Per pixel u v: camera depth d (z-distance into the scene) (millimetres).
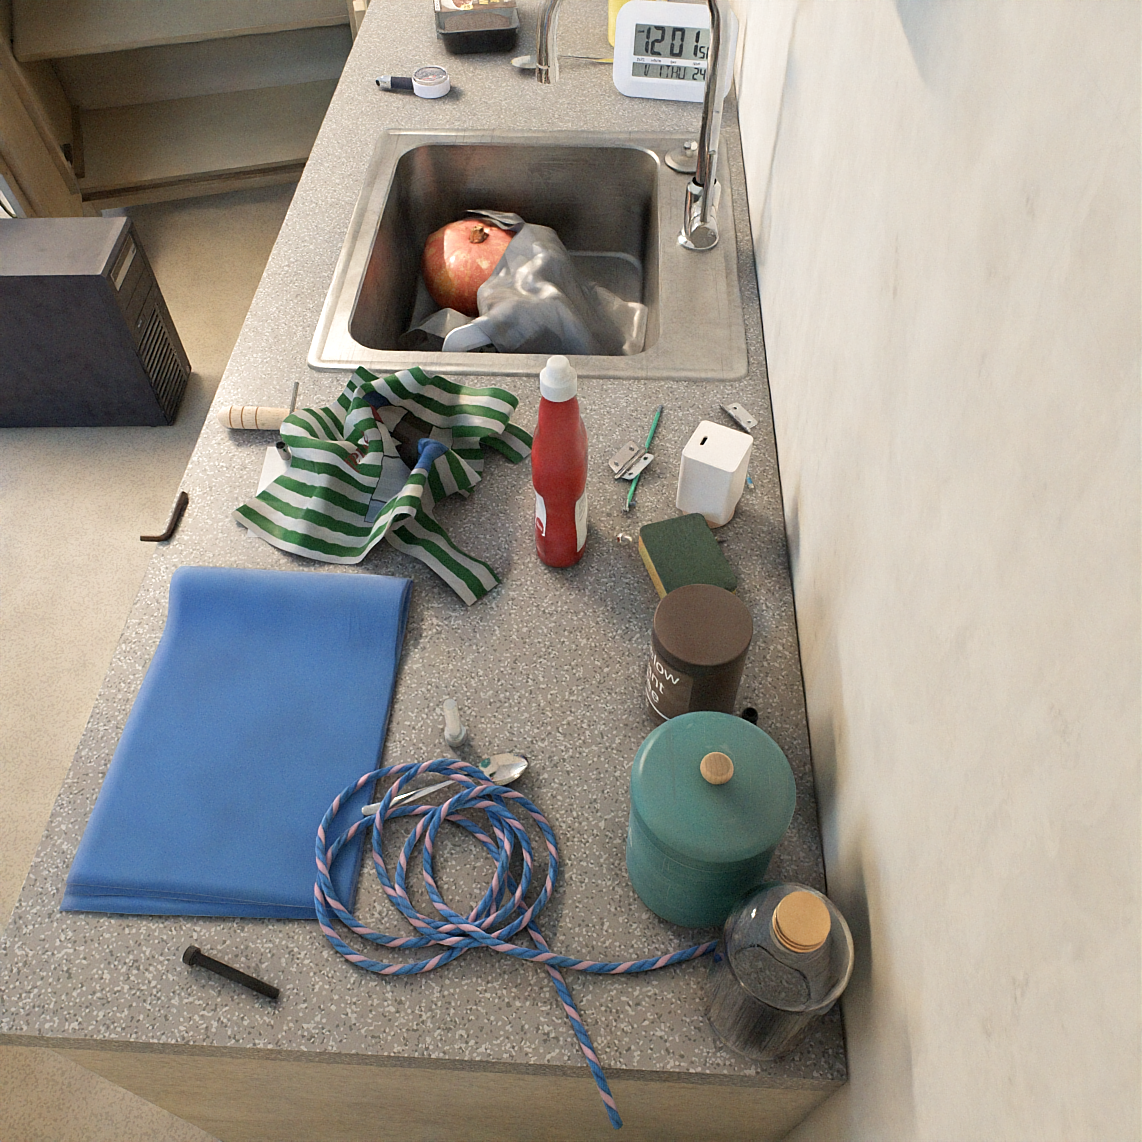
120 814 784
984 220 478
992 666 450
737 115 1461
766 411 1071
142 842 770
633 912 739
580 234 1517
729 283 1206
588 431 1055
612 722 838
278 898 741
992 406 461
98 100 2925
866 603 668
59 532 2175
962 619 490
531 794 799
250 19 2545
